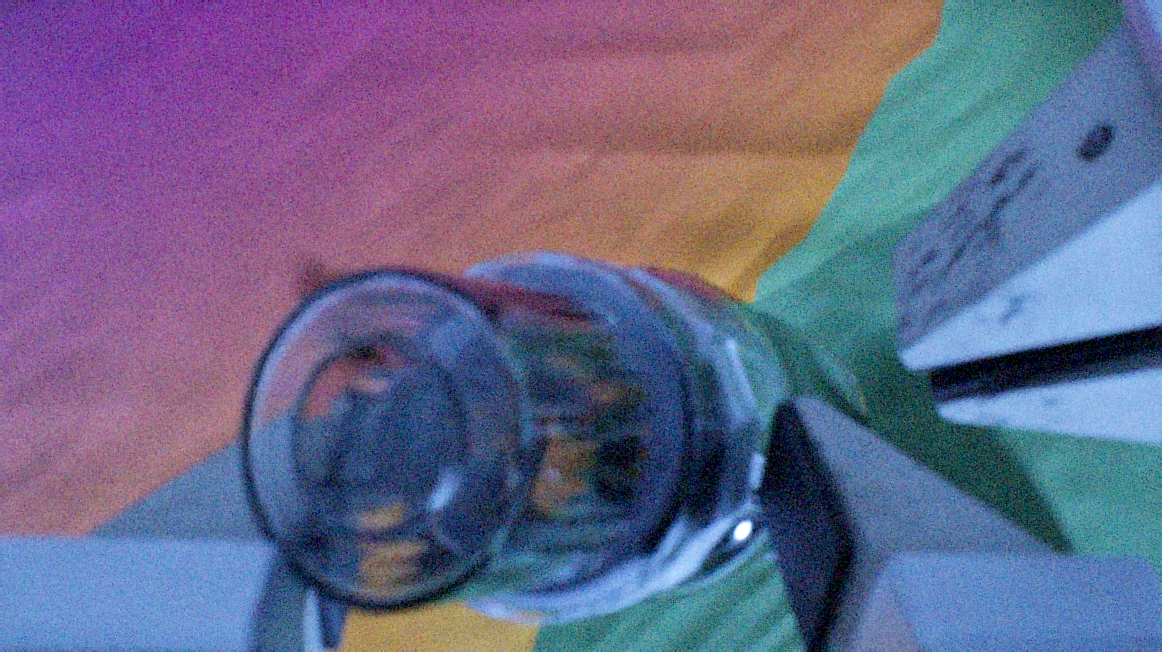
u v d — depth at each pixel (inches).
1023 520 13.35
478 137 13.16
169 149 12.79
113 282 12.58
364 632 12.46
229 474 3.51
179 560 2.88
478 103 13.20
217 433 12.52
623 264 13.18
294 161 12.91
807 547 3.85
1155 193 3.02
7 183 12.57
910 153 13.67
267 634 2.72
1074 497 13.44
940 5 13.91
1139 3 3.22
